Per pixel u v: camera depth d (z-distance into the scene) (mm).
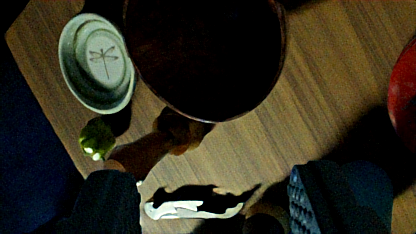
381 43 293
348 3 295
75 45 419
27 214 2262
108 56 407
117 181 94
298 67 331
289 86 340
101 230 78
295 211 96
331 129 335
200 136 381
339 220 76
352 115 323
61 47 414
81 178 1889
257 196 392
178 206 427
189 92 313
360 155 331
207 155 403
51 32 447
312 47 319
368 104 314
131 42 302
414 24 277
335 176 91
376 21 289
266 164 376
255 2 309
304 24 316
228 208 396
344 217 77
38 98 496
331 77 320
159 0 307
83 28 406
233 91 309
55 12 434
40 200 2135
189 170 420
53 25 442
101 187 91
